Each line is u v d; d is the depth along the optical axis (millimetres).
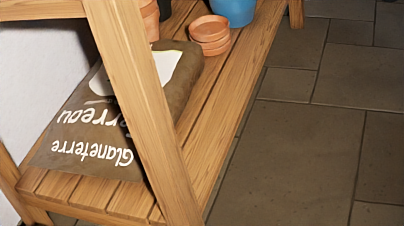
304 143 1313
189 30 1263
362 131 1308
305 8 1843
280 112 1422
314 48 1632
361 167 1213
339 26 1712
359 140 1284
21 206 1068
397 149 1233
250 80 1168
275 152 1307
